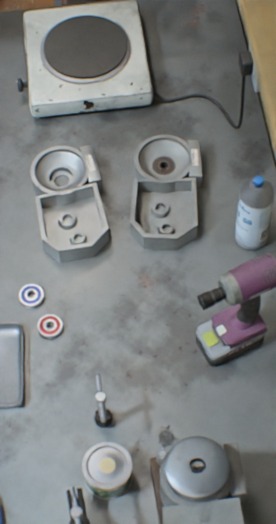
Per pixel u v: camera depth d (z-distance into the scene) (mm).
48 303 2052
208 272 2082
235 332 1943
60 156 2189
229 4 2439
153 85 2318
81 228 2128
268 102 989
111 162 2216
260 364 1983
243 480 1715
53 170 2186
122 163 2215
